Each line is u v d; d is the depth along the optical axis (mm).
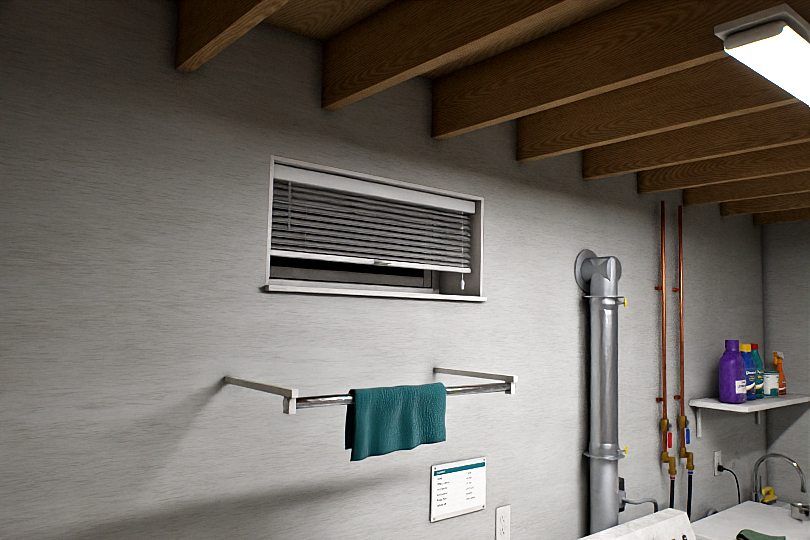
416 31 1429
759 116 2004
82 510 1305
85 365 1322
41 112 1292
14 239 1251
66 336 1302
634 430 2654
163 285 1433
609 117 1964
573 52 1589
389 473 1818
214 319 1506
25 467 1244
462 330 2034
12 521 1226
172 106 1465
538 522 2230
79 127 1336
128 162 1396
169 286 1441
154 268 1422
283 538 1594
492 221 2150
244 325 1554
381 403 1411
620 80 1480
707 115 1728
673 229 2948
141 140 1417
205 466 1475
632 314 2687
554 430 2312
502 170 2195
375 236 1901
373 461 1784
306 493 1642
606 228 2591
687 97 1775
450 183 2031
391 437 1422
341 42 1669
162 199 1440
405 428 1453
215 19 1303
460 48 1321
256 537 1548
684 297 2985
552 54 1640
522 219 2252
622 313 2638
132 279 1390
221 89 1544
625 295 2659
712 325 3155
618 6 1498
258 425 1565
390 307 1849
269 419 1585
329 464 1691
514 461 2164
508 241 2198
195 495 1457
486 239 2127
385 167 1862
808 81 1287
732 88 1681
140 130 1416
